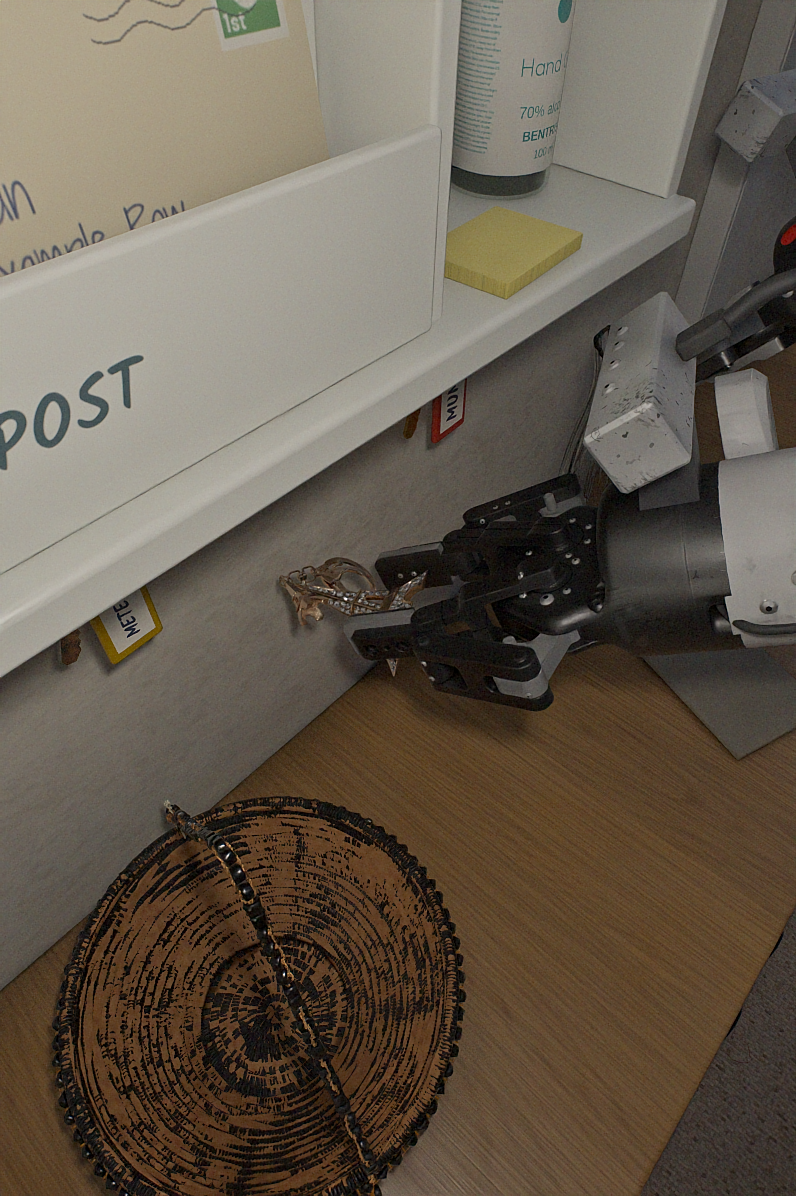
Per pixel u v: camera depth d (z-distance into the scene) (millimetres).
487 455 557
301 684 519
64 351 156
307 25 213
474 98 294
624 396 252
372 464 451
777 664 586
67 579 173
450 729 548
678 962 446
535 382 556
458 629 610
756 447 324
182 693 424
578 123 330
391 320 230
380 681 575
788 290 256
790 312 393
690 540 287
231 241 173
